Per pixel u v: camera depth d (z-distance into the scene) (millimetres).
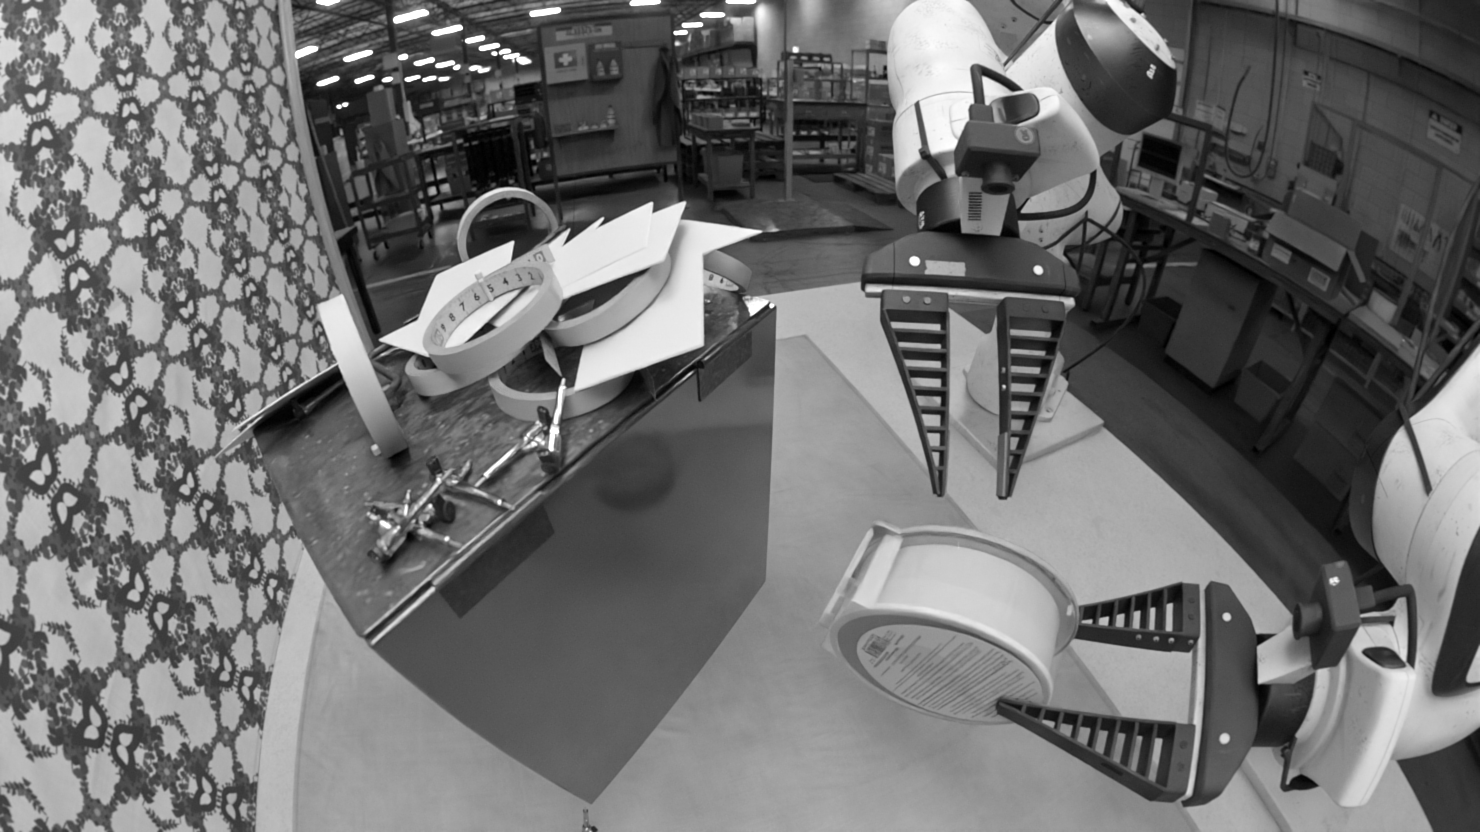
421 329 274
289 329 596
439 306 291
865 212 4477
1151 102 204
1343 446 1211
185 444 331
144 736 144
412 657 152
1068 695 380
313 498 186
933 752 360
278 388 549
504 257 322
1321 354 1442
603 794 338
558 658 238
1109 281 2775
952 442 717
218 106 368
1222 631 161
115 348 231
